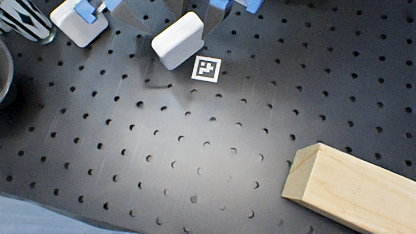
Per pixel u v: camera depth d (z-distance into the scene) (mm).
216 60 445
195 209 375
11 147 422
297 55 438
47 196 394
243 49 448
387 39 436
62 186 397
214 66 441
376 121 396
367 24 447
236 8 474
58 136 422
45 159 424
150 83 440
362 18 451
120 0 306
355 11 456
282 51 442
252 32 457
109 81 446
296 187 321
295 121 404
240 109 416
